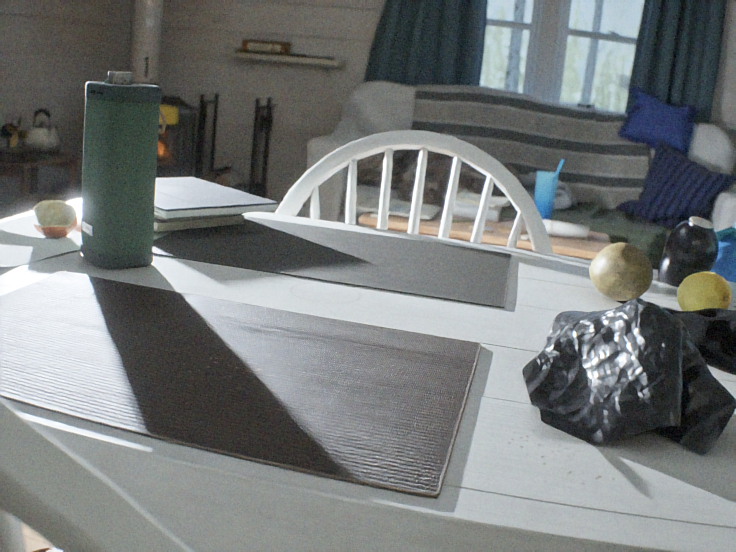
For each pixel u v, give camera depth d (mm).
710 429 540
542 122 4054
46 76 3992
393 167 3900
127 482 468
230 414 522
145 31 4228
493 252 1127
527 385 630
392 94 4202
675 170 3636
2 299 693
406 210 2817
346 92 4635
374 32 4515
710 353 725
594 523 431
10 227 983
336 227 1195
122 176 815
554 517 435
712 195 3522
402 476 465
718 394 556
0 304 680
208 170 4936
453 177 1276
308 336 694
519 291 933
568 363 628
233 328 692
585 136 4008
